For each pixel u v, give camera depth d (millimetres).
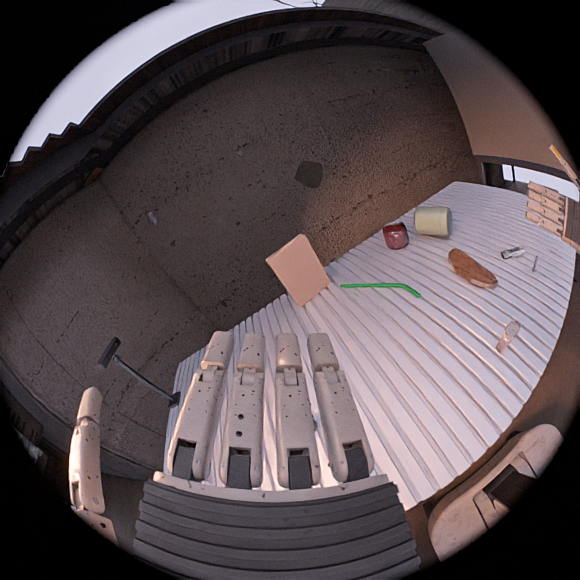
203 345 1160
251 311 1280
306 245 550
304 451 55
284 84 661
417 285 424
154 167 723
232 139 774
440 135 932
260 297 1248
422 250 499
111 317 717
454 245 432
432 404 224
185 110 615
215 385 76
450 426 177
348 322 467
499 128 396
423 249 509
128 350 763
